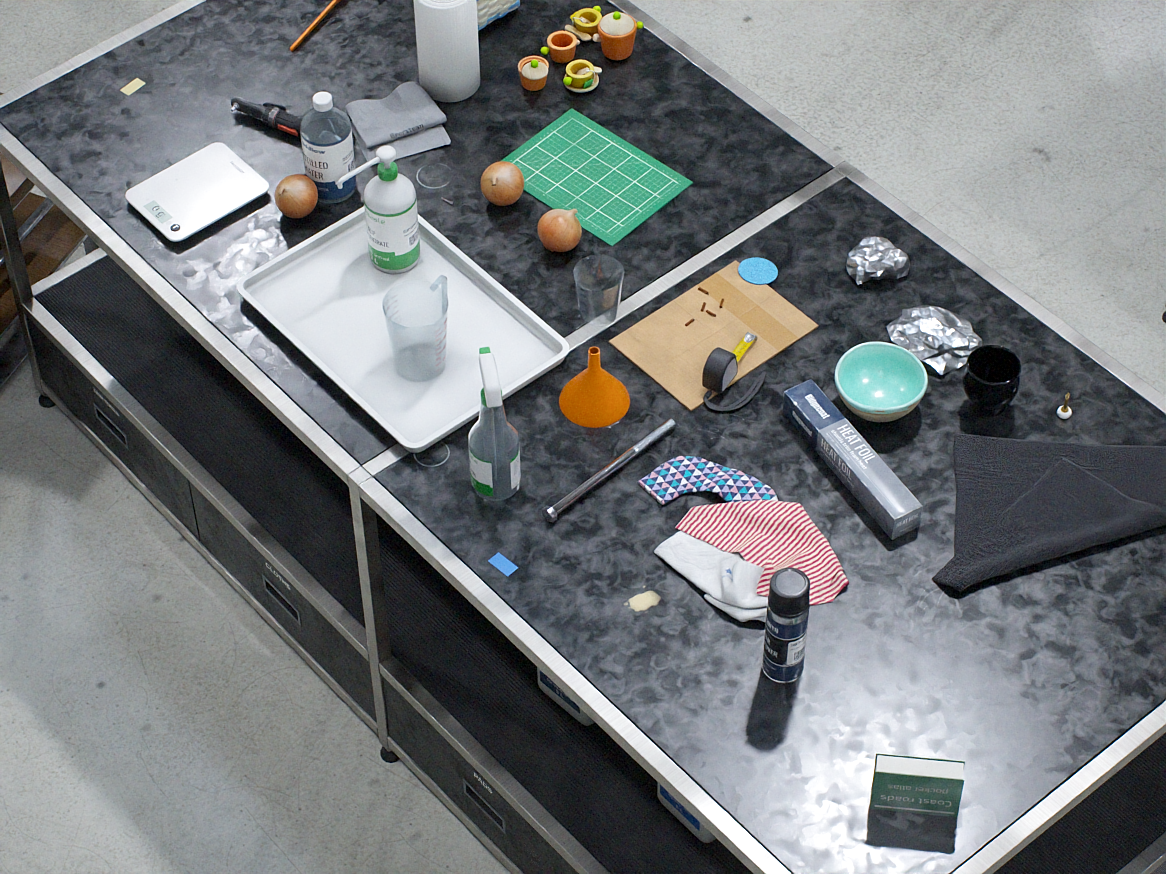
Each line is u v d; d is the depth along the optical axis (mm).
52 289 5321
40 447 5466
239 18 5097
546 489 4303
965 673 4046
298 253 4644
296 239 4694
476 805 4683
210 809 4874
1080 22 6297
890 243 4600
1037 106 6103
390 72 4985
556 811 4483
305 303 4584
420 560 4847
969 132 6049
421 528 4253
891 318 4542
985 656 4067
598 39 4966
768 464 4330
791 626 3928
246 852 4812
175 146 4860
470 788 4688
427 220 4720
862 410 4321
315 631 4896
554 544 4227
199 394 5127
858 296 4578
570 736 4584
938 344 4437
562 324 4546
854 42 6262
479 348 4150
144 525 5324
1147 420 4379
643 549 4217
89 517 5340
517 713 4619
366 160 4826
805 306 4564
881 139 6038
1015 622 4109
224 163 4801
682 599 4150
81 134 4886
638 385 4450
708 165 4802
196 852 4814
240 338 4537
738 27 6305
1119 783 4500
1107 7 6332
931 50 6239
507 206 4740
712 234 4684
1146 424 4373
